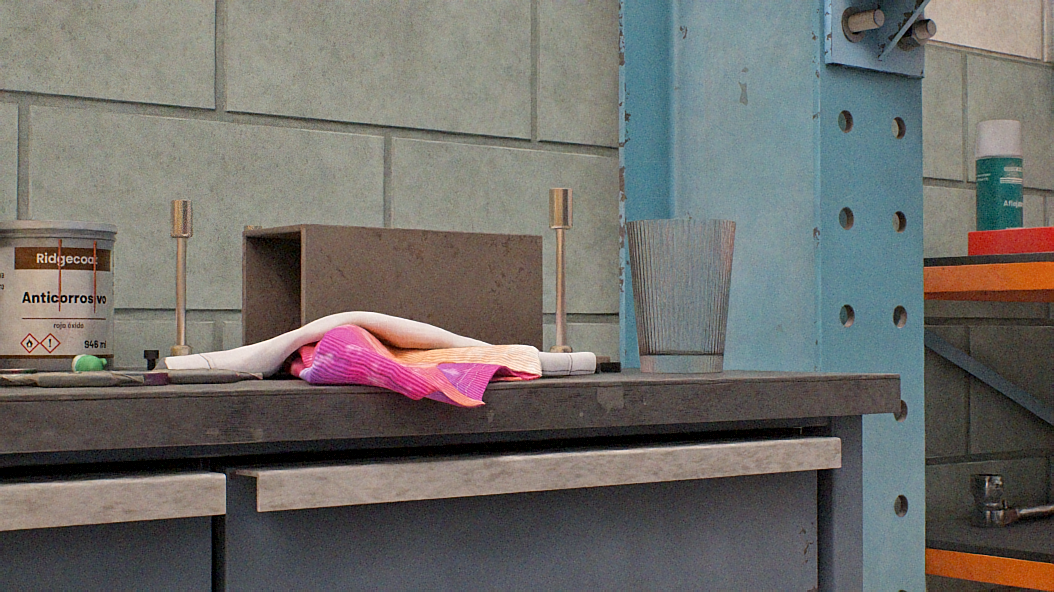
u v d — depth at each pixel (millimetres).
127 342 1524
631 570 1079
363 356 920
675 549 1105
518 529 1021
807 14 1727
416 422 947
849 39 1618
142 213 1536
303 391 901
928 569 2024
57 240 1306
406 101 1726
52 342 1302
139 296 1532
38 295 1301
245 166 1605
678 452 1070
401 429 940
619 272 1846
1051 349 2444
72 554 840
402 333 1070
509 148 1812
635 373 1242
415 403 947
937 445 2269
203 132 1577
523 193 1821
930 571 2021
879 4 1646
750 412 1119
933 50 2283
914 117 1698
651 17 1874
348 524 944
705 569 1122
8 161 1456
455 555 991
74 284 1311
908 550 1677
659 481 1097
